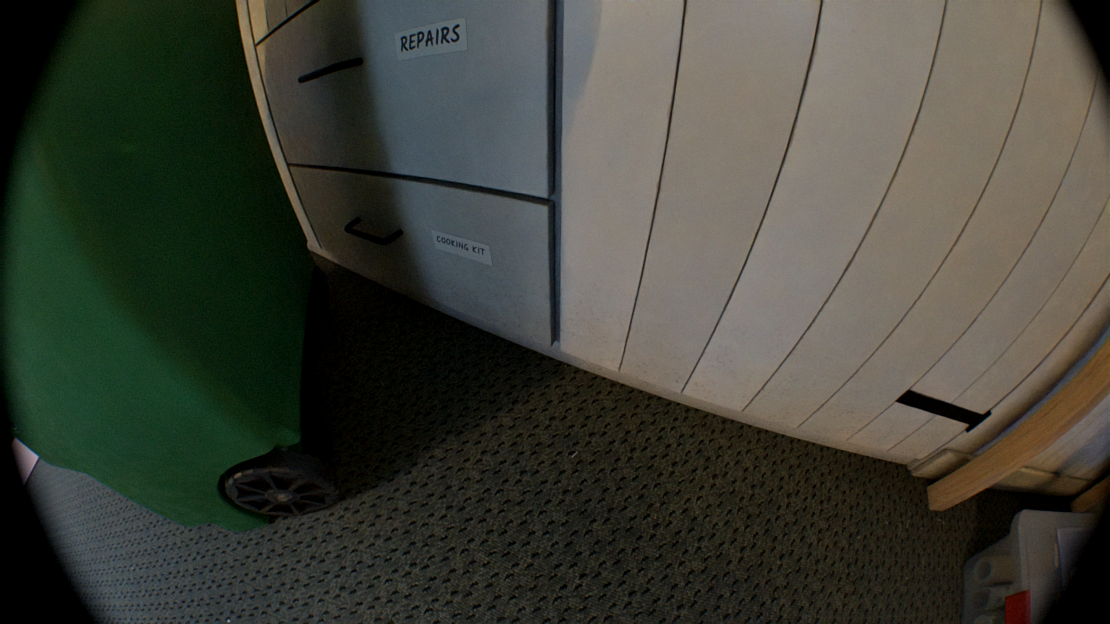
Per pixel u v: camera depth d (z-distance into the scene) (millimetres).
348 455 392
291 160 509
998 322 152
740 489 378
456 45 251
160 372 115
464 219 402
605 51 214
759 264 274
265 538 261
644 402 494
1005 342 152
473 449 427
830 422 349
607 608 272
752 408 398
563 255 371
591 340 448
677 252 306
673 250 307
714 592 275
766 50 165
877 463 366
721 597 269
